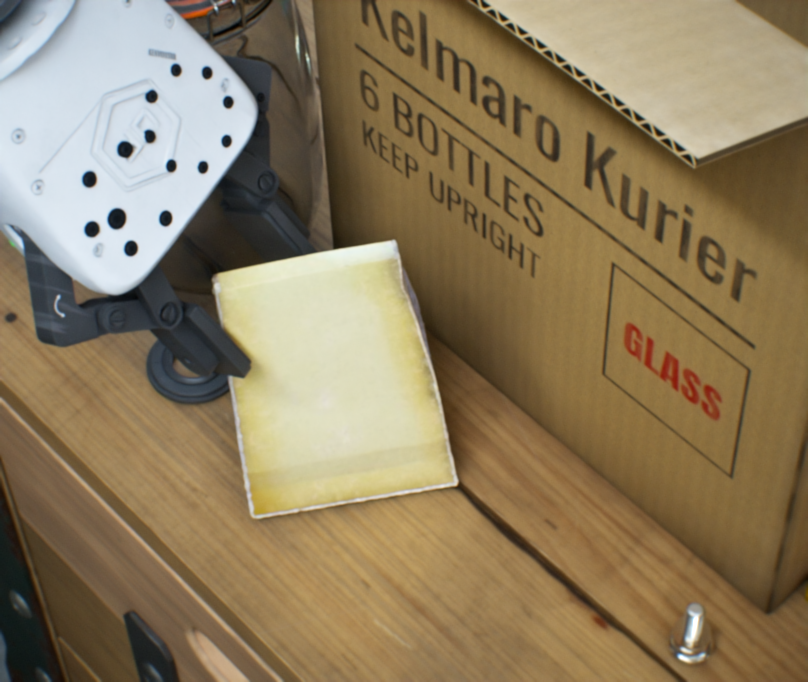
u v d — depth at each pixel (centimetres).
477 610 87.8
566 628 87.1
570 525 90.2
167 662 100.8
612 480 90.7
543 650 86.5
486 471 92.1
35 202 75.2
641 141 74.0
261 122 83.4
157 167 78.1
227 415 94.6
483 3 61.1
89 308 79.3
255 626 87.8
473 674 85.9
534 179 81.3
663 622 87.0
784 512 80.9
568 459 92.3
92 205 76.4
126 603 102.2
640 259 78.6
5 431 101.4
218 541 90.4
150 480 92.6
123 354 97.0
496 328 91.1
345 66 88.0
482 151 83.2
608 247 79.9
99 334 79.9
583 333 85.2
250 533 90.6
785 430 77.3
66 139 75.4
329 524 90.7
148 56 77.4
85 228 76.3
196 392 94.8
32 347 97.5
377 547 89.9
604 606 87.7
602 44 60.7
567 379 88.6
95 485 94.0
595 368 86.1
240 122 80.4
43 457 98.5
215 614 91.3
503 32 76.8
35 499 104.6
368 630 87.4
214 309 98.4
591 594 88.0
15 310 98.9
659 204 75.4
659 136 57.8
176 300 81.0
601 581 88.4
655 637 86.6
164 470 92.9
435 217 89.7
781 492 80.2
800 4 91.9
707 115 59.0
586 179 78.3
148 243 78.1
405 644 86.9
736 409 79.2
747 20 64.6
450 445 93.0
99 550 100.3
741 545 85.0
